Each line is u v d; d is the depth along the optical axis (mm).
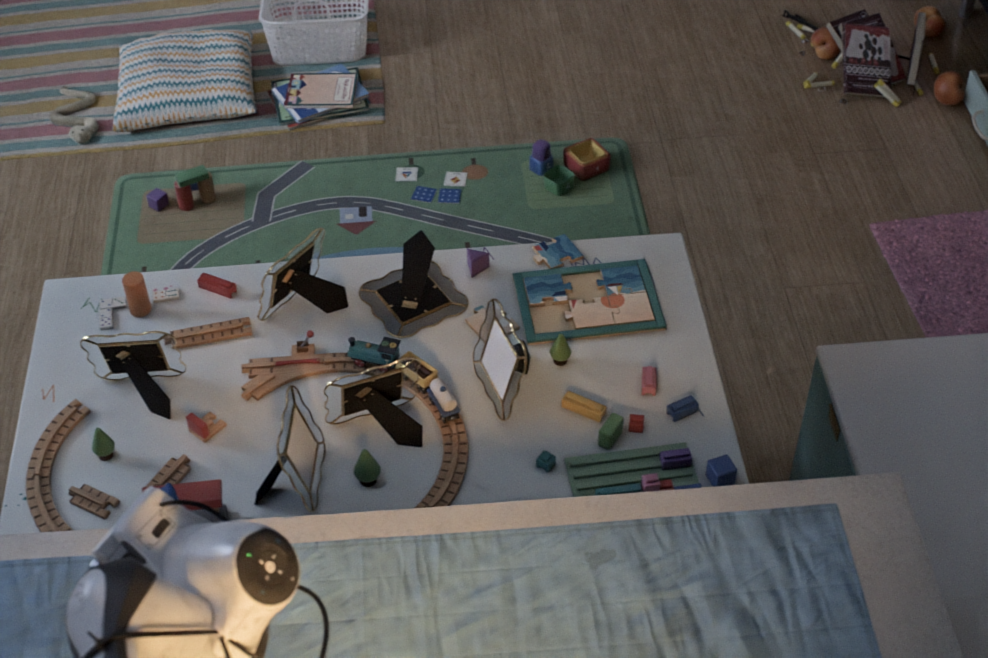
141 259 3572
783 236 3457
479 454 2312
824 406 2553
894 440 2410
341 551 1928
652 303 2506
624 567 1875
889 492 1924
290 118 3896
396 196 3665
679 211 3549
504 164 3722
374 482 2283
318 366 2464
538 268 2606
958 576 2209
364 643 1825
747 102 3838
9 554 1968
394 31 4198
